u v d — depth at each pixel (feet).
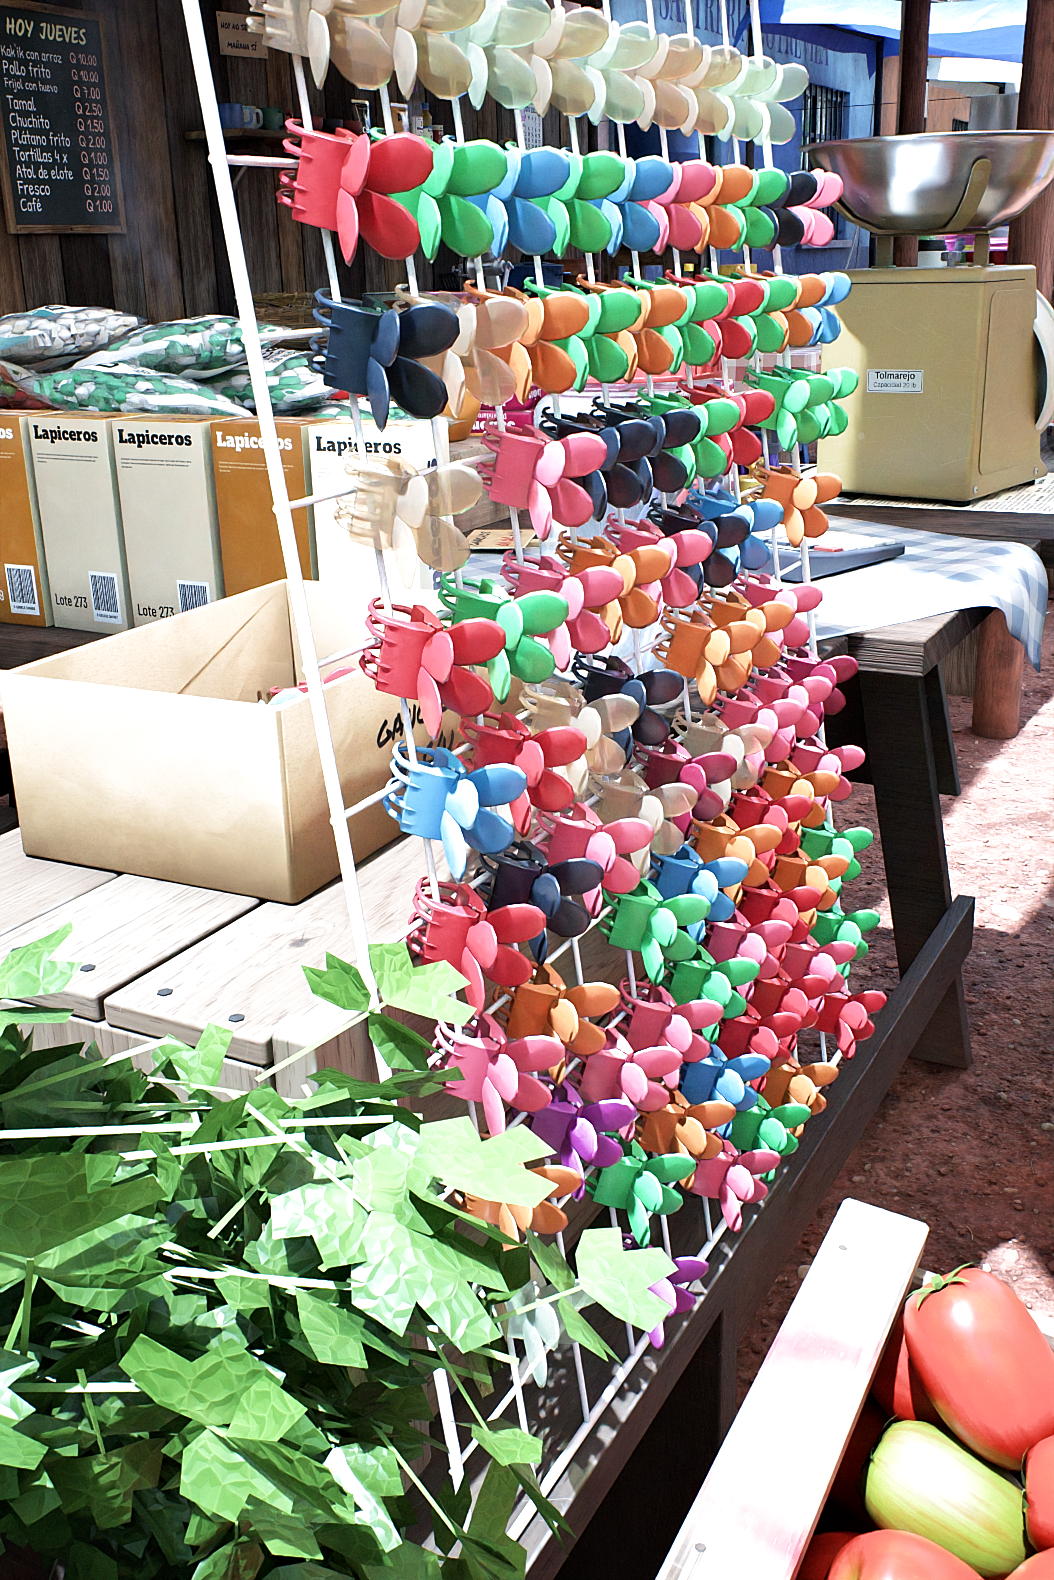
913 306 4.842
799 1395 1.962
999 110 21.666
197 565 3.366
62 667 2.292
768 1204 2.834
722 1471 1.834
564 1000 2.019
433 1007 1.282
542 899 1.984
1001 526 4.602
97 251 15.502
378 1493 1.030
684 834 2.408
